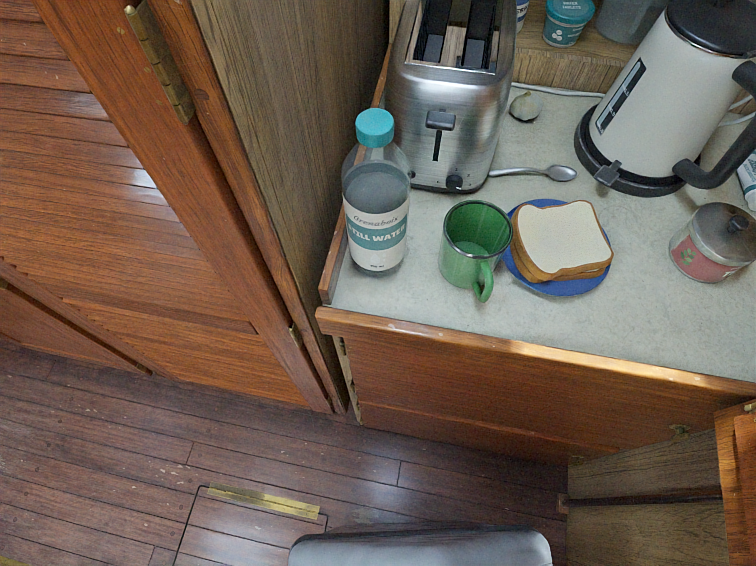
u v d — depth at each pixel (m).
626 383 0.527
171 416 1.356
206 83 0.278
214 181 0.355
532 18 0.776
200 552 1.191
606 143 0.628
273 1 0.335
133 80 0.272
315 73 0.465
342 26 0.535
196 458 1.301
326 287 0.538
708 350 0.541
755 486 0.428
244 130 0.326
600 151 0.644
